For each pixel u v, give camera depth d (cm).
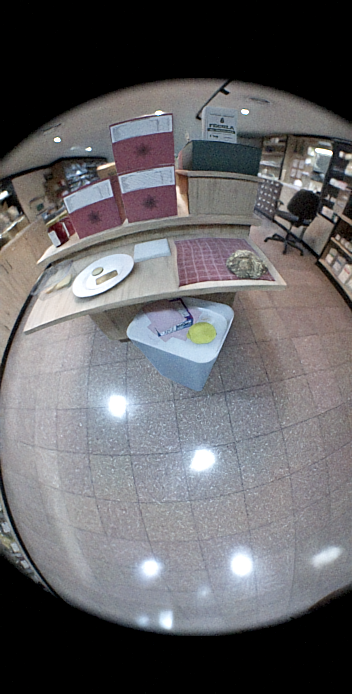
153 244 43.5
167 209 38.6
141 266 39.8
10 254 83.6
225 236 48.5
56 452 74.6
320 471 71.6
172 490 71.7
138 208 36.2
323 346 111.8
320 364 104.9
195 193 34.9
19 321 126.5
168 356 53.3
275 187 171.8
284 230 219.3
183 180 54.9
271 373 102.2
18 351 109.2
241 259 35.3
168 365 67.9
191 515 64.6
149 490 71.0
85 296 33.1
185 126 103.9
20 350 109.7
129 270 36.7
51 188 125.8
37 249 132.3
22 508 40.8
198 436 85.9
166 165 24.3
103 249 46.3
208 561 47.0
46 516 46.7
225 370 103.2
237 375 101.7
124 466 76.5
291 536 51.6
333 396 93.7
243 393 96.7
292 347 110.9
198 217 41.2
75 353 108.1
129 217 38.3
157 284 36.1
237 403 94.1
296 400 93.9
